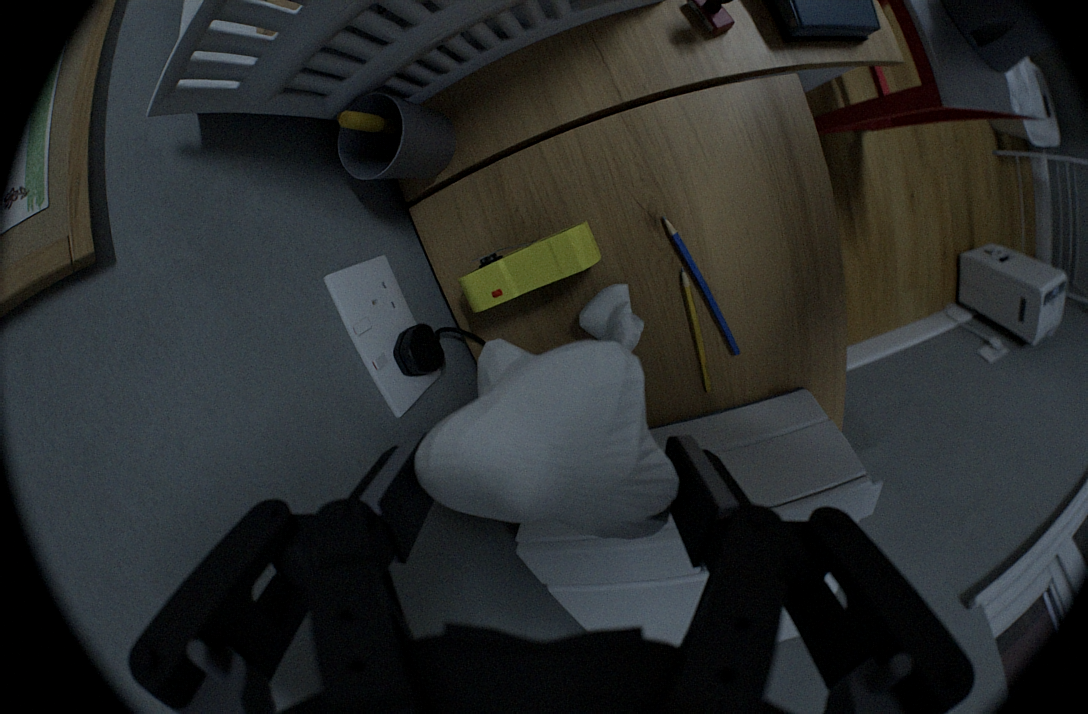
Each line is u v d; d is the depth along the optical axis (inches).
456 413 3.14
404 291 13.73
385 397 11.07
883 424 25.98
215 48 2.80
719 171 11.03
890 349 34.06
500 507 2.84
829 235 10.91
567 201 12.58
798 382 13.64
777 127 9.80
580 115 11.14
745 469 10.82
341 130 9.06
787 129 9.72
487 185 12.82
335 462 8.42
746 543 2.06
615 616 12.47
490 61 10.54
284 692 3.13
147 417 3.41
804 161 10.05
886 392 29.24
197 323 5.20
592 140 11.47
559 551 10.94
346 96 8.36
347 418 9.40
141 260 3.61
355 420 9.68
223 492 4.80
